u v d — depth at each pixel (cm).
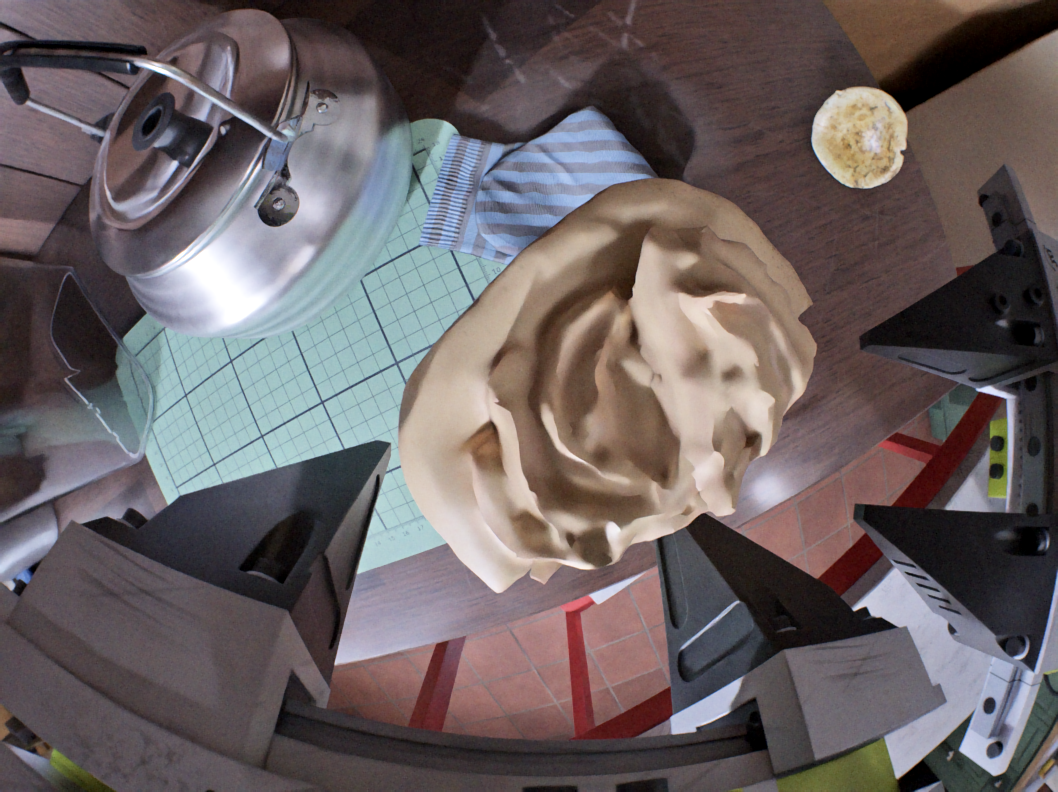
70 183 18.7
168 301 14.2
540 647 123.8
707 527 9.7
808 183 19.0
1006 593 5.0
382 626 24.0
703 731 5.3
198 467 22.7
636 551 22.5
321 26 13.1
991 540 5.7
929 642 19.4
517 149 19.2
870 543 21.7
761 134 18.7
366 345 21.1
